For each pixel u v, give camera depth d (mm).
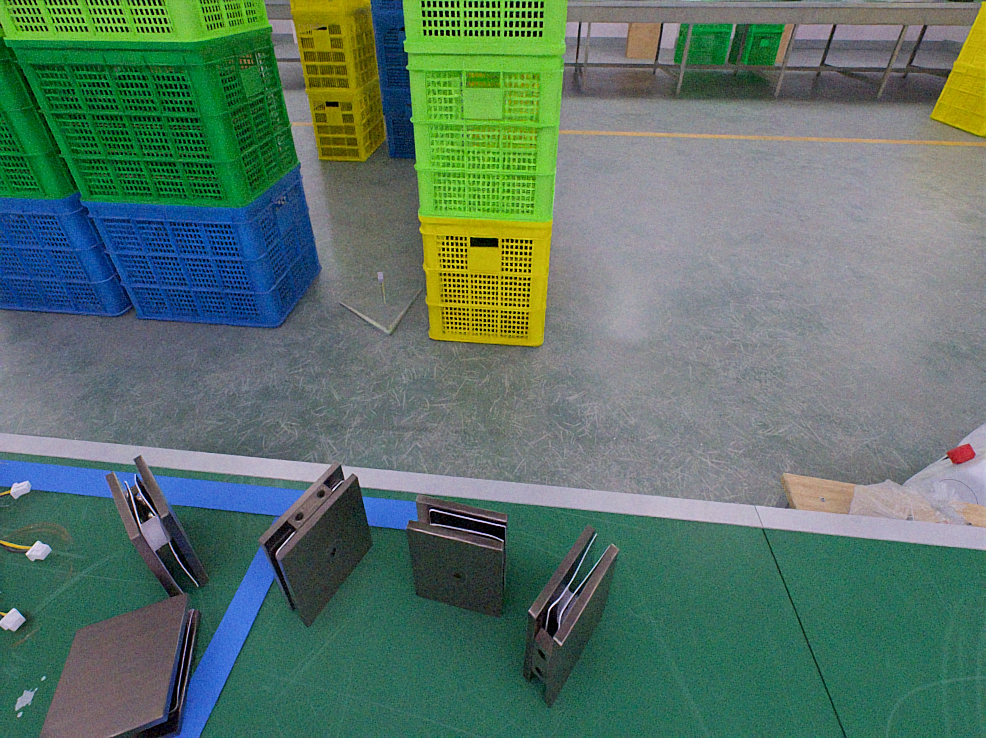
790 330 1824
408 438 1405
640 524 275
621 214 2692
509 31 1242
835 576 251
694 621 234
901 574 252
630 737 199
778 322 1865
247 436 1411
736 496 1249
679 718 204
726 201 2842
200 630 231
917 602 241
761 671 217
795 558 259
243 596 242
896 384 1586
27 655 223
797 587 247
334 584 242
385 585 248
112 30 1371
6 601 242
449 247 1564
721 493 1256
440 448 1375
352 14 3076
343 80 3159
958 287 2070
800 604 240
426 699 209
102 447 318
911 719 203
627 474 1304
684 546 264
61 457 313
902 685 213
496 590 222
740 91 5418
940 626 232
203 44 1336
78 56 1371
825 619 235
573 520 277
